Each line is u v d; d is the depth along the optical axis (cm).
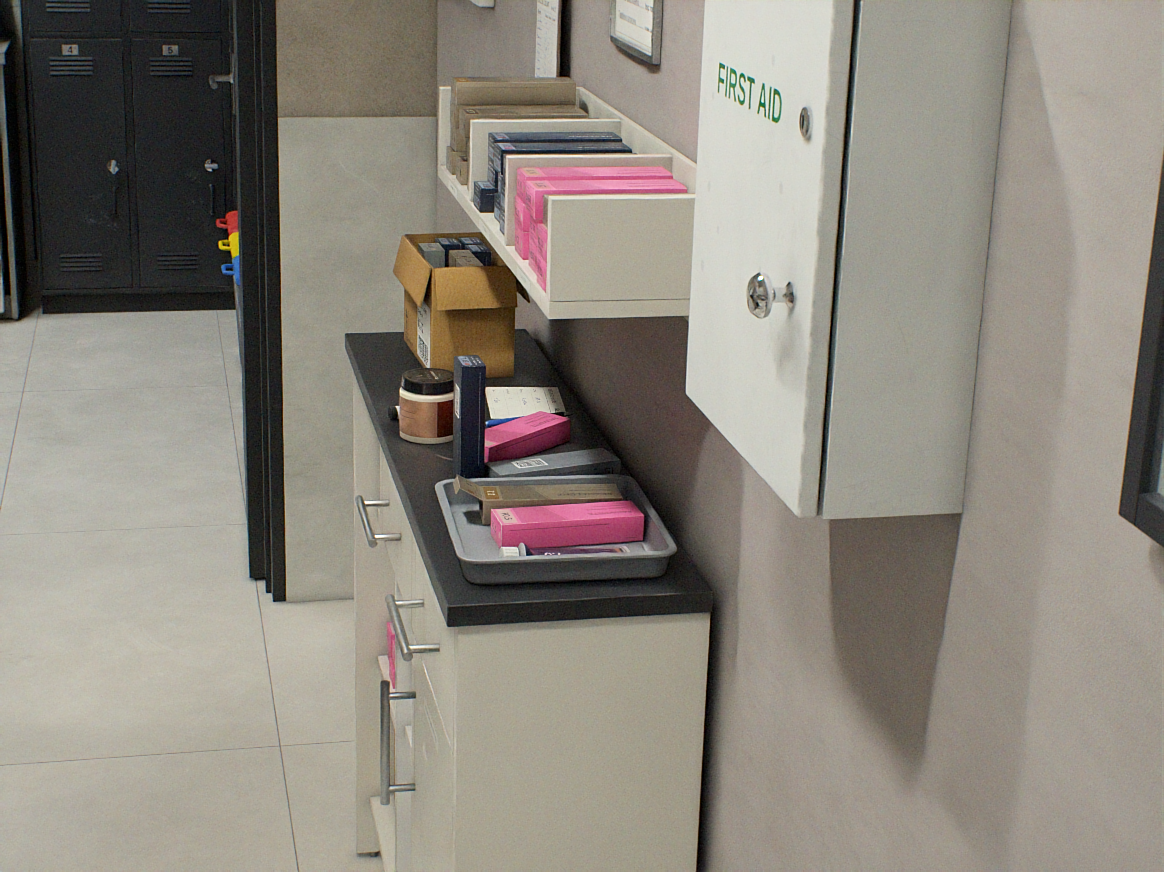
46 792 348.0
